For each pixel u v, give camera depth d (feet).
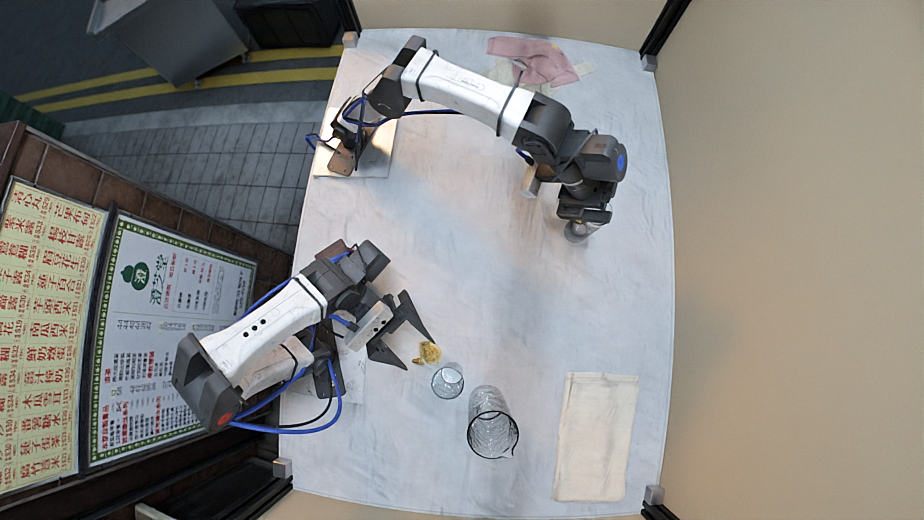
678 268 2.633
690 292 2.424
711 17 1.999
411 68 1.517
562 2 2.667
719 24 1.920
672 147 2.771
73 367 1.752
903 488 0.664
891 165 0.859
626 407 2.468
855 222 1.043
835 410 1.038
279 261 5.105
